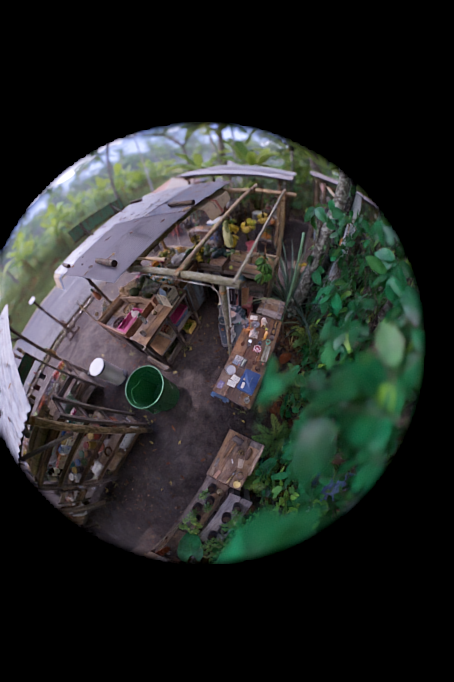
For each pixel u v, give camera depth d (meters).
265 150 3.312
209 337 3.108
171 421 2.459
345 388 0.290
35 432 0.939
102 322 2.859
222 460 1.551
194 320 3.396
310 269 1.953
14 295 5.778
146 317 2.541
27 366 1.491
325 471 0.504
